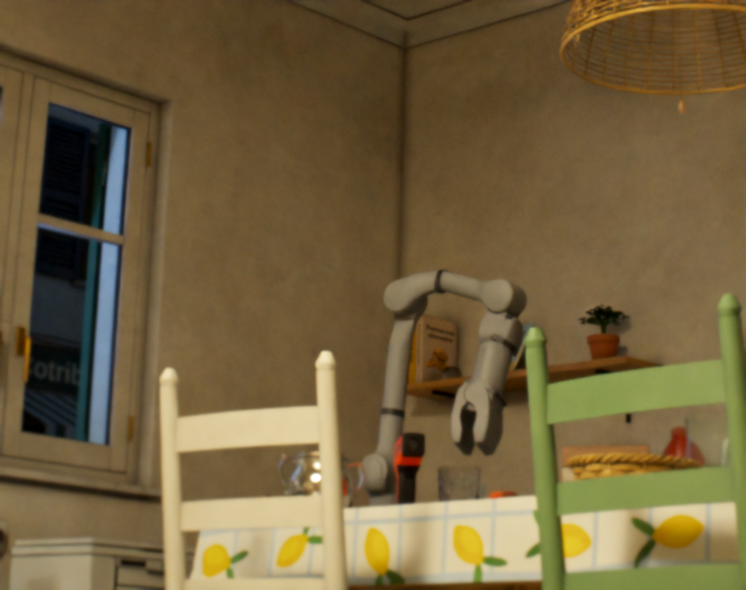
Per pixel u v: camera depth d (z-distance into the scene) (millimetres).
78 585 4161
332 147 5729
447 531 2735
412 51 6102
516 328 3304
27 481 4521
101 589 4161
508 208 5618
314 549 2909
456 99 5899
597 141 5447
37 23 4874
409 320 3438
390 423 3362
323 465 2563
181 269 5106
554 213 5485
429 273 3420
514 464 5324
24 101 4852
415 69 6068
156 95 5179
